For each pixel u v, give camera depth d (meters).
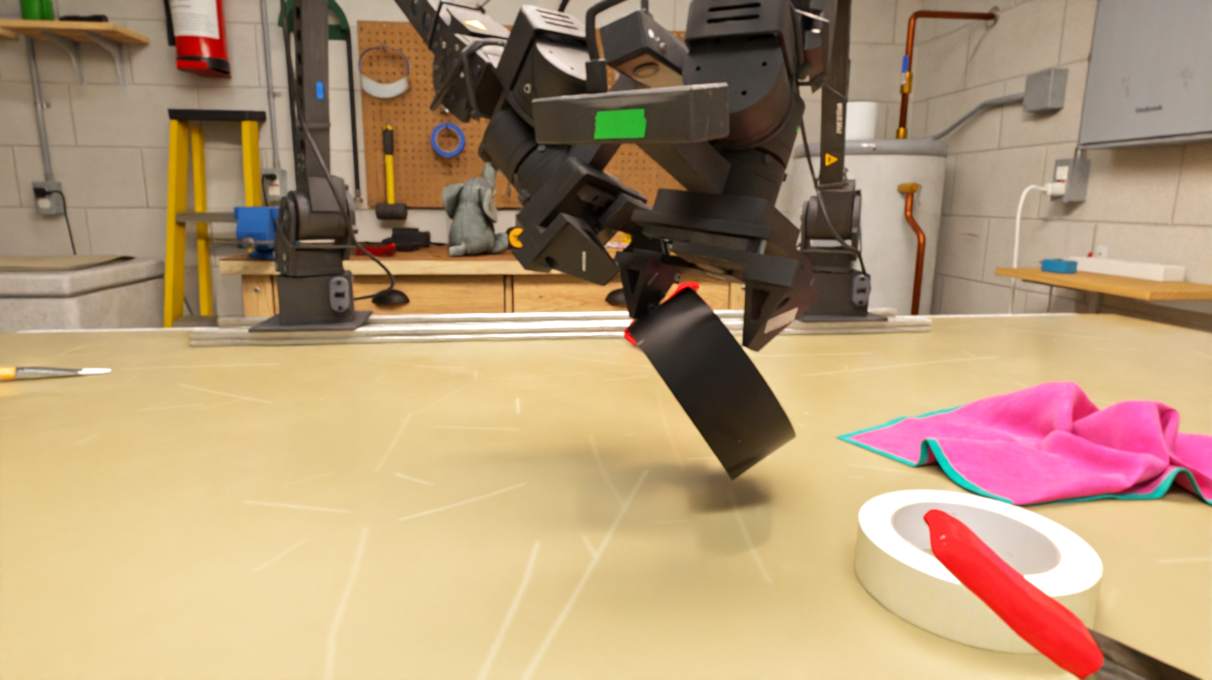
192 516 0.434
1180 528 0.429
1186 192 1.455
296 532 0.414
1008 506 0.392
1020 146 1.951
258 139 2.313
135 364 0.819
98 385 0.728
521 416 0.637
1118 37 1.500
